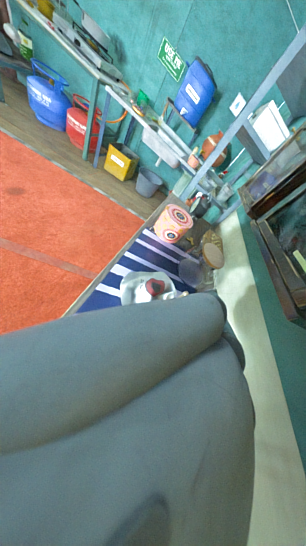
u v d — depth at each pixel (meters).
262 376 0.244
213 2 0.997
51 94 1.120
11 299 0.595
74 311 0.209
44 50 1.184
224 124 1.462
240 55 1.151
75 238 0.899
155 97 1.348
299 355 0.212
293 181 0.348
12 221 0.736
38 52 1.194
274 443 0.191
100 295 0.242
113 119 1.479
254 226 0.332
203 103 1.171
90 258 0.894
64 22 0.863
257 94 0.456
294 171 0.333
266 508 0.167
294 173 0.336
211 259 0.350
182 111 1.145
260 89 0.448
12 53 1.058
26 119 1.145
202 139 1.561
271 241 0.260
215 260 0.361
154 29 1.086
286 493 0.162
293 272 0.193
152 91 1.321
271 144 0.583
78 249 0.876
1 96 1.061
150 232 0.414
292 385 0.200
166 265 0.384
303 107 0.686
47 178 0.992
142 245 0.367
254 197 0.603
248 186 0.571
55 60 1.219
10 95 1.168
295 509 0.153
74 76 1.279
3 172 0.831
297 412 0.182
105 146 1.657
